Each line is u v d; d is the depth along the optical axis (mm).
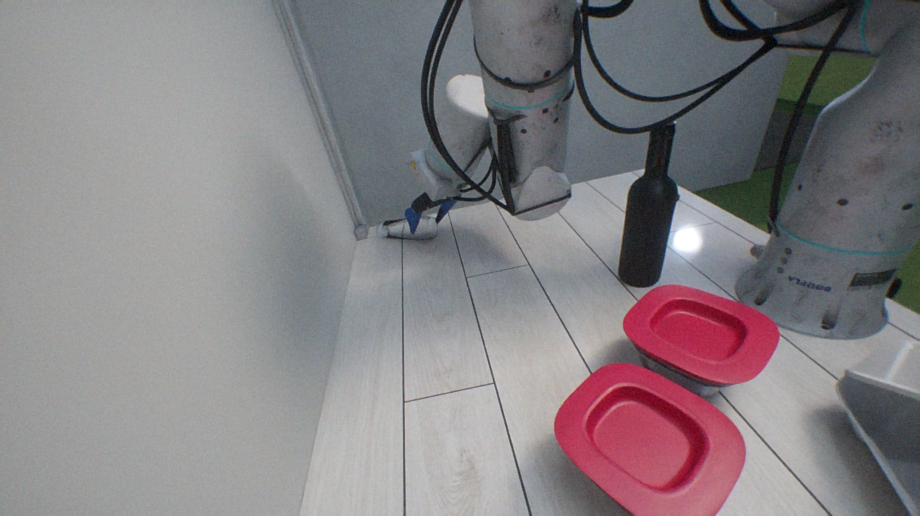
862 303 430
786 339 461
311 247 593
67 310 202
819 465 343
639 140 2000
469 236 829
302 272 535
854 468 336
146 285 258
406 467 412
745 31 396
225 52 445
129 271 247
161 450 242
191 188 328
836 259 414
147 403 239
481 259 740
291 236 523
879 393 355
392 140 1835
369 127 1786
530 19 302
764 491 334
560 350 511
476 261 738
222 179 380
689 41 1748
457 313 615
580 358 494
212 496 277
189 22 381
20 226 188
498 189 2060
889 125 336
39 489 173
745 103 1957
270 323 415
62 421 189
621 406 350
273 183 501
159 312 264
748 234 653
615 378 357
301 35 702
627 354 485
